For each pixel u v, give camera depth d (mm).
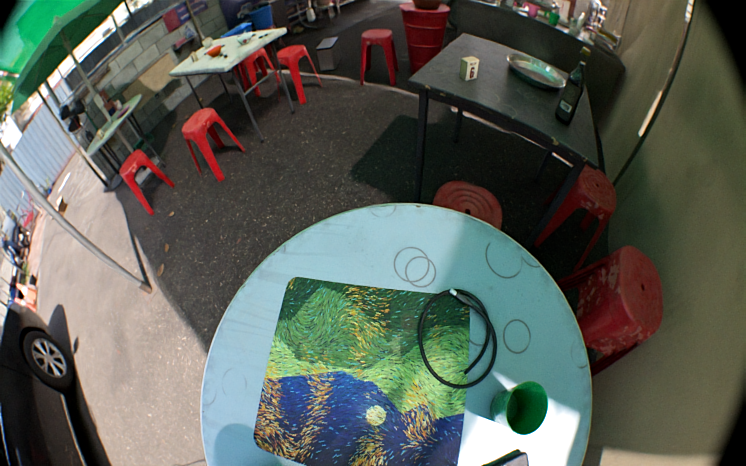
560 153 681
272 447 349
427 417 356
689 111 350
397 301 459
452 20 2959
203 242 1535
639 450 302
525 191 1440
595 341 588
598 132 1650
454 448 323
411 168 1618
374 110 1985
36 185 3000
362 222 551
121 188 2149
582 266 1145
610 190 854
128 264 1550
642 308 431
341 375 406
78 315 1361
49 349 908
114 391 1035
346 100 2114
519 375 362
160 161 2052
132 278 1222
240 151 1957
